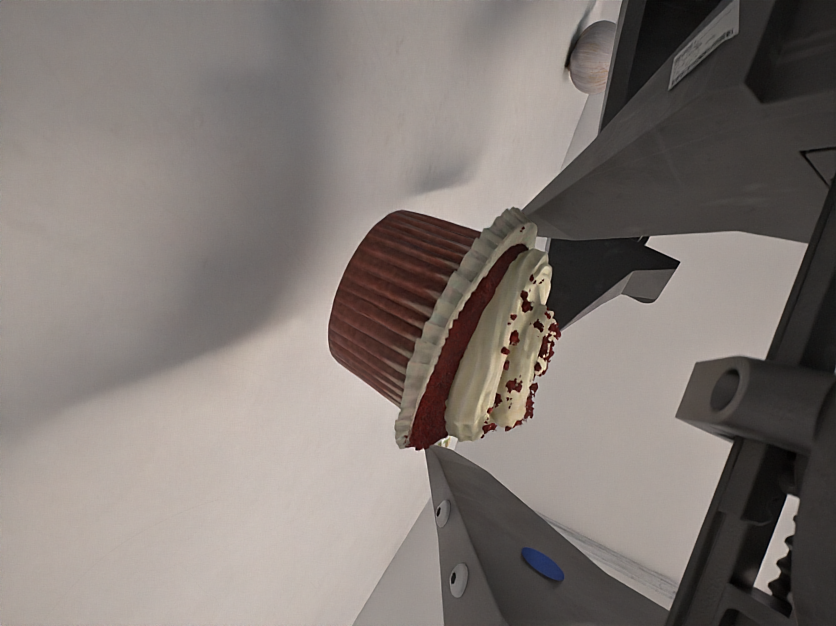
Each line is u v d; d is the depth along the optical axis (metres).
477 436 0.133
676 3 0.162
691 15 0.160
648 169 0.103
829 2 0.074
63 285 0.096
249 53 0.114
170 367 0.132
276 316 0.170
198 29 0.100
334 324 0.131
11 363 0.093
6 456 0.099
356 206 0.191
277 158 0.138
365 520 0.440
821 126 0.077
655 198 0.112
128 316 0.113
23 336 0.093
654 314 0.699
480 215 0.377
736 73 0.076
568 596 0.095
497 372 0.116
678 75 0.088
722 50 0.079
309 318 0.192
